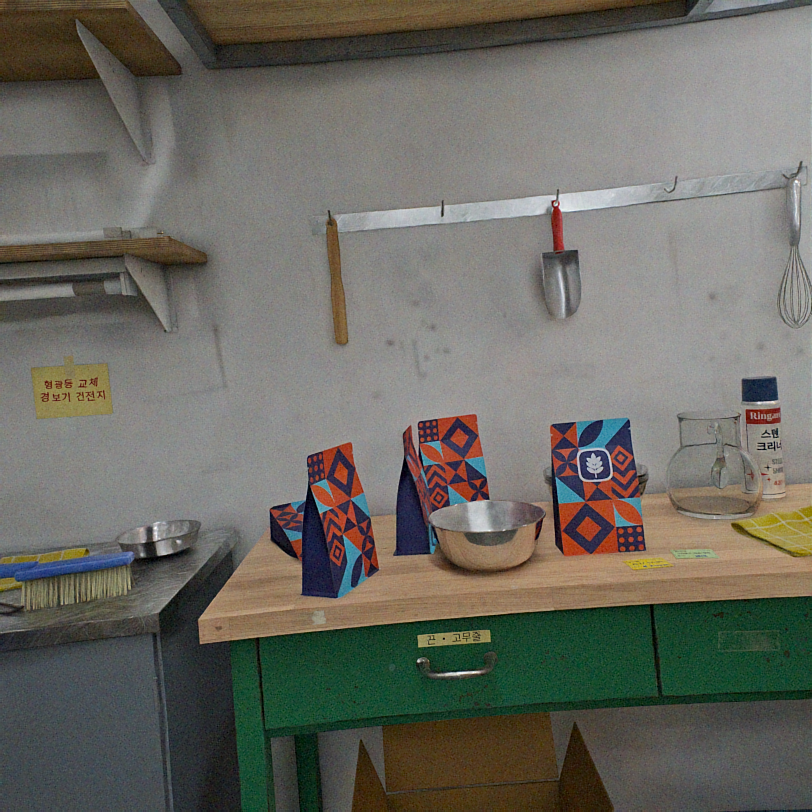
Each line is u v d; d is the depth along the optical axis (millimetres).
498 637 1016
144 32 1217
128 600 1089
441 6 1276
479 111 1404
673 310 1441
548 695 1023
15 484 1457
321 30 1326
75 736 1048
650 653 1019
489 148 1410
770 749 1517
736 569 999
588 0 1315
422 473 1262
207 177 1410
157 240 1203
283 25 1297
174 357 1439
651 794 1523
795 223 1380
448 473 1320
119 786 1055
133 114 1355
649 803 1525
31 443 1450
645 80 1404
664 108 1408
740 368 1452
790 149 1417
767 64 1404
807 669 1022
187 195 1412
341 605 979
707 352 1448
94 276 1306
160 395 1445
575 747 1333
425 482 1269
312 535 1023
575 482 1107
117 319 1431
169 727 1074
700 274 1435
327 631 1012
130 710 1046
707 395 1456
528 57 1397
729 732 1514
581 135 1410
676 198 1420
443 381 1448
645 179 1419
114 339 1435
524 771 1385
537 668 1020
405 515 1173
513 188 1417
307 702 1020
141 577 1197
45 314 1429
